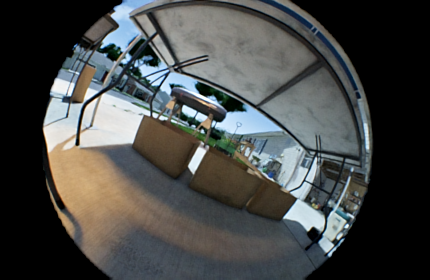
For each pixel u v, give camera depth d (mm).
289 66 219
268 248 231
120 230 120
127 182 294
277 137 5371
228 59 390
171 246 166
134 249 98
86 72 266
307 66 153
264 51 231
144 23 176
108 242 64
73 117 219
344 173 1729
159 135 525
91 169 190
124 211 182
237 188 520
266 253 200
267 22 99
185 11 132
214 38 274
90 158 216
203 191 528
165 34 291
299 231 376
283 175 3480
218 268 130
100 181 193
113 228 109
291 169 3160
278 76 312
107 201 162
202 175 519
